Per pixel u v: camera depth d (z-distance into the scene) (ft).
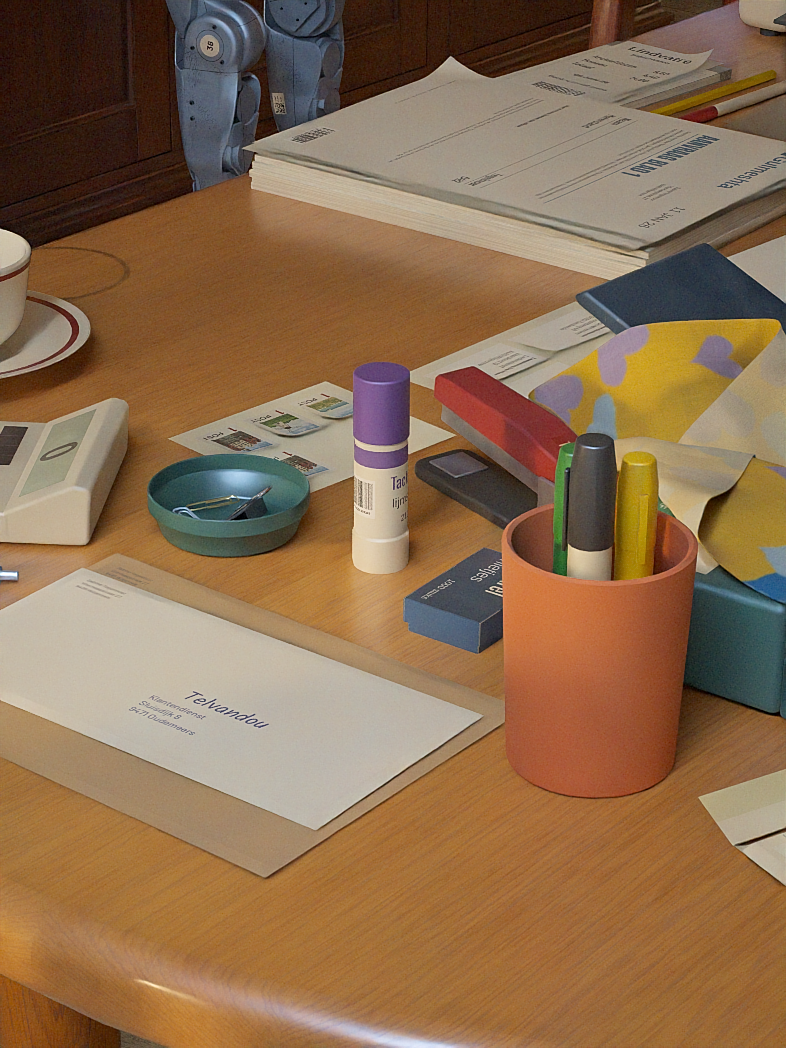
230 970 3.105
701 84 6.288
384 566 4.012
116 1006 3.157
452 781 3.484
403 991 3.069
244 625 3.855
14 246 4.721
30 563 4.042
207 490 4.228
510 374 4.715
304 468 4.344
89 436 4.217
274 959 3.124
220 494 4.235
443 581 3.880
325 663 3.740
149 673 3.710
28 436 4.325
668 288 4.399
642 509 3.362
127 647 3.777
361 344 4.840
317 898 3.238
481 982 3.086
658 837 3.366
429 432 4.483
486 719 3.617
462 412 4.198
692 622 3.648
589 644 3.337
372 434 3.922
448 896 3.244
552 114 5.782
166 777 3.476
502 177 5.396
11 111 11.787
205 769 3.481
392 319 4.951
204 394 4.629
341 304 5.018
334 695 3.658
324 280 5.132
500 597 3.836
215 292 5.070
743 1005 3.049
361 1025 3.024
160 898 3.236
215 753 3.517
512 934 3.173
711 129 5.688
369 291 5.080
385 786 3.460
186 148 11.740
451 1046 2.993
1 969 3.263
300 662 3.742
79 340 4.685
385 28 13.615
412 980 3.088
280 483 4.206
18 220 11.989
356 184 5.451
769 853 3.306
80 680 3.690
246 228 5.394
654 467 3.359
